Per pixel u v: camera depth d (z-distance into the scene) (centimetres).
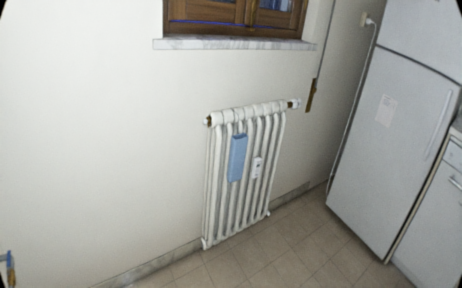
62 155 74.8
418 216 125.3
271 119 116.9
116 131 83.5
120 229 101.7
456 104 101.9
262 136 117.7
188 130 102.3
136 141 89.9
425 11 103.8
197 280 125.8
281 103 115.5
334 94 163.9
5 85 56.1
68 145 74.8
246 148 101.4
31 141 66.8
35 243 79.4
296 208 181.0
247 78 110.4
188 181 114.5
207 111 104.3
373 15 155.1
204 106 102.2
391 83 127.1
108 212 94.6
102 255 101.1
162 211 112.3
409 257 132.0
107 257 103.3
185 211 121.8
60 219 82.6
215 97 103.8
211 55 94.2
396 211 133.9
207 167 109.8
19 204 70.7
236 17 102.3
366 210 152.4
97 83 73.2
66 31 62.0
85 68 69.2
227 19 100.3
